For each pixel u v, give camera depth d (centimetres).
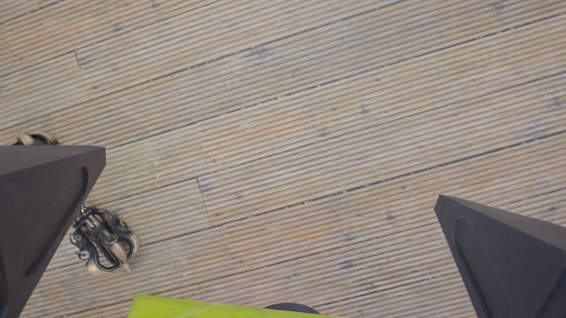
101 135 35.2
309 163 33.7
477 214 9.6
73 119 35.3
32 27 35.0
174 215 35.1
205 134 34.3
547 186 32.0
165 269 35.6
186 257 35.3
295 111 33.4
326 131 33.3
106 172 35.4
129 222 35.6
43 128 35.6
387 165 33.1
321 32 32.7
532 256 7.6
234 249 34.9
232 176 34.4
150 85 34.4
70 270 36.5
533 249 7.6
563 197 32.0
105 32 34.4
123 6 34.1
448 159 32.6
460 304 33.5
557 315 6.9
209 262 35.2
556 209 32.1
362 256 33.9
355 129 33.1
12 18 35.1
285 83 33.3
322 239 34.1
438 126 32.5
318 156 33.6
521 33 31.3
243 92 33.7
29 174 7.0
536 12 31.1
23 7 34.9
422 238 33.3
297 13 32.8
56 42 34.9
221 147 34.3
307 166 33.7
